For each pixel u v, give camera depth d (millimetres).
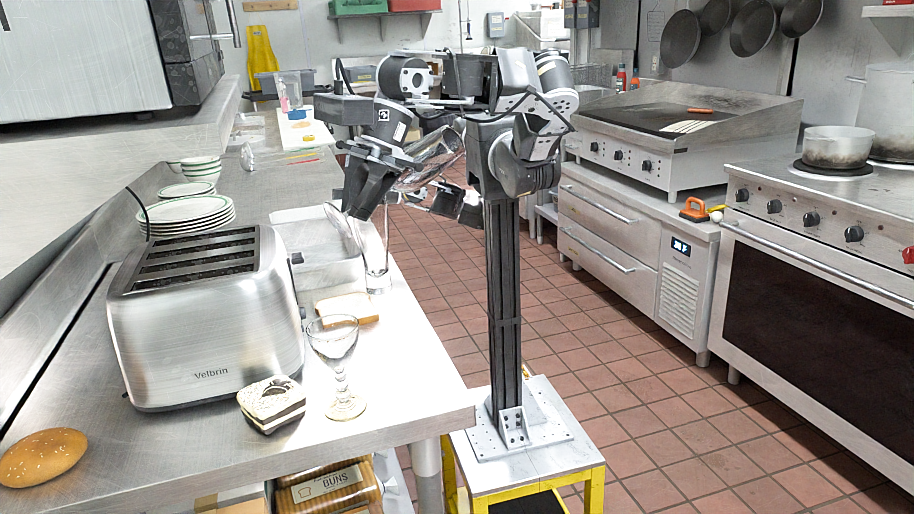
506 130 1090
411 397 866
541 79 808
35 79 621
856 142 1731
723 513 1736
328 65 5873
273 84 5057
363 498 1411
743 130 2390
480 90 782
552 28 5739
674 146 2316
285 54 5715
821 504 1750
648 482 1865
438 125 5683
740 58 2871
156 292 809
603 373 2435
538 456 1336
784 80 2647
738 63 2889
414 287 3318
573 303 3036
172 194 1855
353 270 1246
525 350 2635
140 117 689
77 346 1066
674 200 2449
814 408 1835
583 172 2998
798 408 1898
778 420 2104
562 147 3266
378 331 1055
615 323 2814
